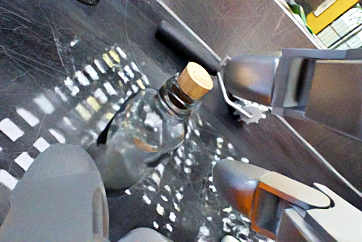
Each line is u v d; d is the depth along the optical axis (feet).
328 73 0.222
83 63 0.662
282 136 1.352
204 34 1.342
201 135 0.835
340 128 0.207
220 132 0.932
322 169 1.484
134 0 1.109
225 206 0.706
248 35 1.280
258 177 0.355
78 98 0.583
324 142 1.524
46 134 0.480
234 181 0.371
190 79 0.314
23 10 0.629
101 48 0.750
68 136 0.509
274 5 1.165
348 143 1.481
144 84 0.789
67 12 0.742
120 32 0.874
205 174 0.729
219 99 1.097
